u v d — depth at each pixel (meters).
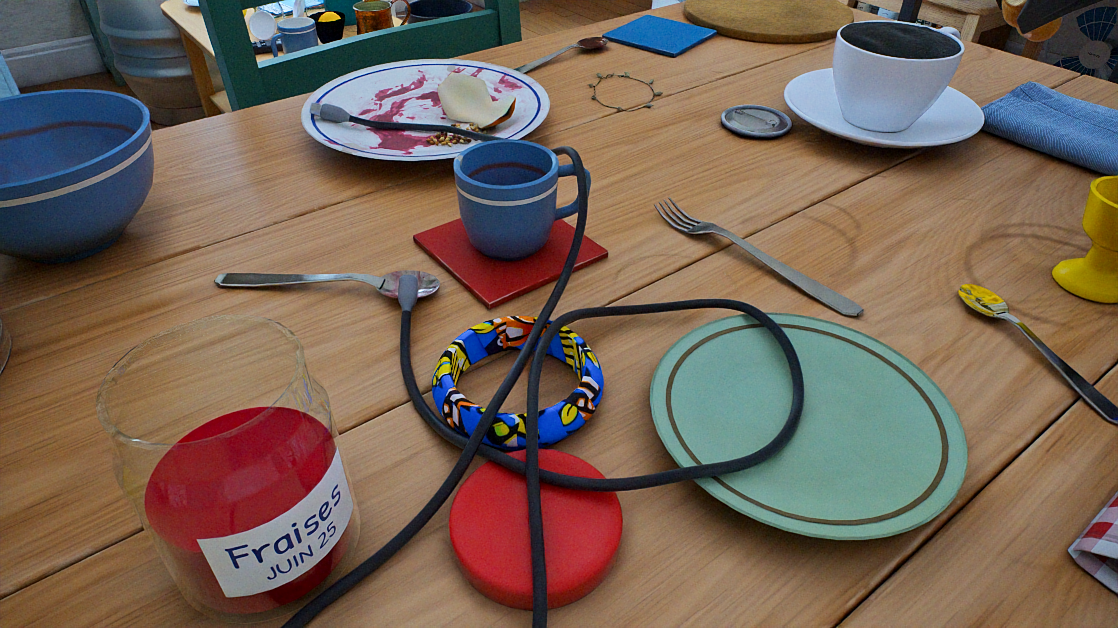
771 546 0.300
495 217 0.419
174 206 0.507
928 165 0.560
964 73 0.709
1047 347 0.387
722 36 0.789
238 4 0.791
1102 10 2.384
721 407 0.349
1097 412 0.359
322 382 0.373
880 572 0.291
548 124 0.614
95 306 0.420
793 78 0.697
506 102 0.586
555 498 0.304
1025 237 0.482
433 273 0.447
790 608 0.279
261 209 0.505
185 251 0.466
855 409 0.348
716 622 0.274
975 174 0.549
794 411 0.340
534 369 0.342
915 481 0.308
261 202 0.512
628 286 0.438
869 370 0.362
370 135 0.577
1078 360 0.389
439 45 0.977
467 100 0.603
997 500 0.318
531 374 0.340
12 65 2.537
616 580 0.288
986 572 0.291
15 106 0.474
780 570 0.291
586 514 0.298
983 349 0.395
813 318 0.387
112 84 2.615
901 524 0.289
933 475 0.309
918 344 0.398
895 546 0.300
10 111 0.473
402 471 0.329
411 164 0.557
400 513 0.312
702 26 0.807
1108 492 0.322
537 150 0.447
